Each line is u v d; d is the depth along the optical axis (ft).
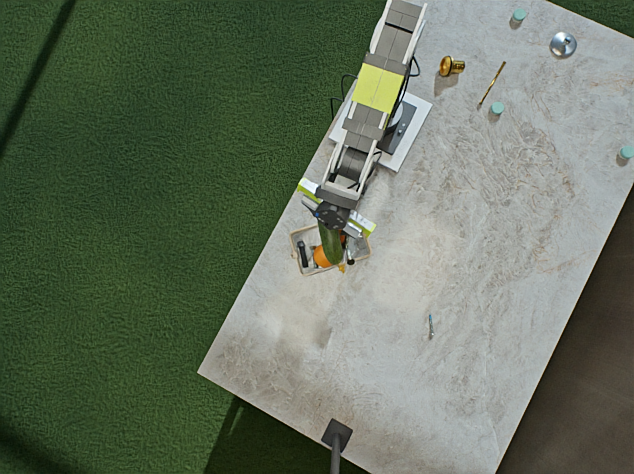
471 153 3.637
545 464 3.158
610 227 3.507
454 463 3.373
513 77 3.690
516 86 3.680
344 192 2.507
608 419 2.802
